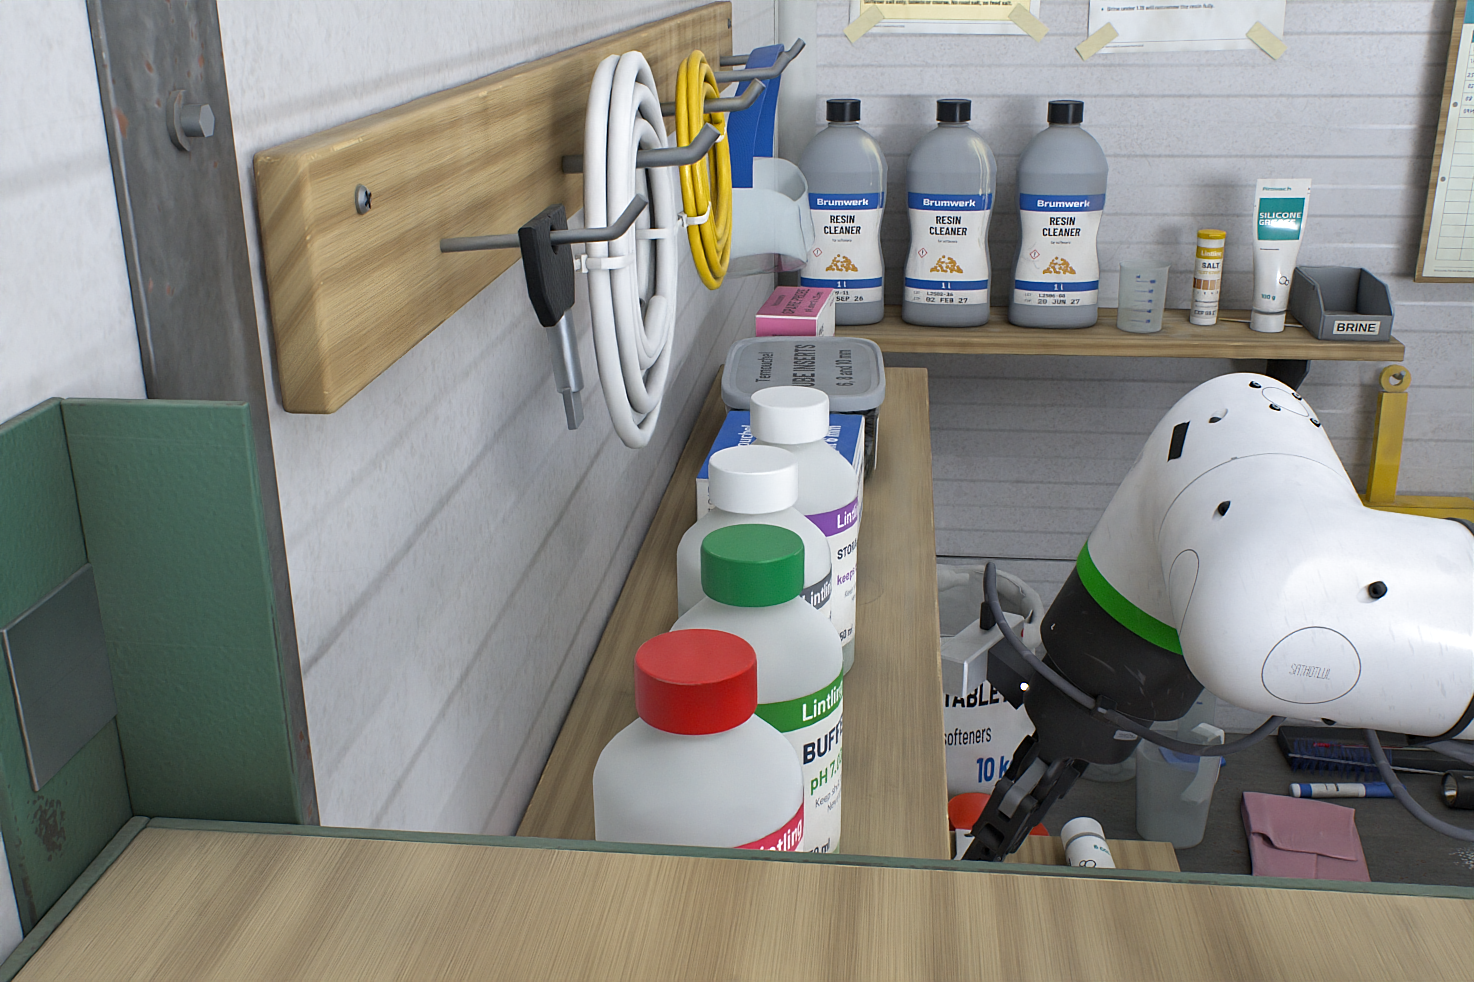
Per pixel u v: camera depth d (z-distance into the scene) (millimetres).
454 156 428
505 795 569
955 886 253
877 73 1693
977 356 1795
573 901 251
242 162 326
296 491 361
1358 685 669
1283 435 757
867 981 231
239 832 272
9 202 241
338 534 389
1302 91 1650
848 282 1662
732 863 260
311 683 374
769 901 250
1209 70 1653
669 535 857
